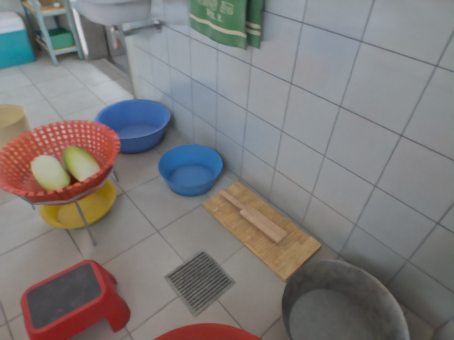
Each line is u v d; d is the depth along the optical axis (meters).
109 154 1.273
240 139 1.403
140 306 1.053
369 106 0.860
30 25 2.611
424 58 0.705
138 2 1.171
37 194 0.972
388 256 1.039
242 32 0.991
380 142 0.882
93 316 0.898
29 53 2.510
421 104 0.753
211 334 0.841
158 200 1.434
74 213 1.344
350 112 0.915
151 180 1.534
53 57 2.468
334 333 1.009
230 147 1.494
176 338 0.821
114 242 1.247
